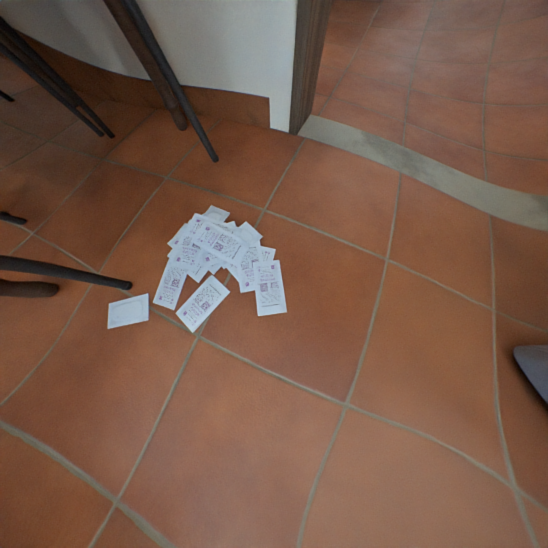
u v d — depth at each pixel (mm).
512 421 231
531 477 215
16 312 290
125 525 201
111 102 515
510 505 207
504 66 556
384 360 264
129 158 413
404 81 548
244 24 247
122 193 375
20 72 560
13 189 390
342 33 689
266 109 380
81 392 248
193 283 306
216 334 280
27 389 250
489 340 267
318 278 307
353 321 284
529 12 642
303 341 276
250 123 437
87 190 383
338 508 202
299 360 267
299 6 208
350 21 729
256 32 250
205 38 282
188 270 303
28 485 217
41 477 218
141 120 470
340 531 196
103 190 381
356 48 638
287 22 228
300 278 307
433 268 311
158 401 247
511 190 378
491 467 216
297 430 236
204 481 213
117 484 212
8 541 206
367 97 501
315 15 223
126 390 251
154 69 293
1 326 282
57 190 388
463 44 621
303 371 262
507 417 232
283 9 220
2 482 220
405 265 313
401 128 448
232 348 273
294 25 228
